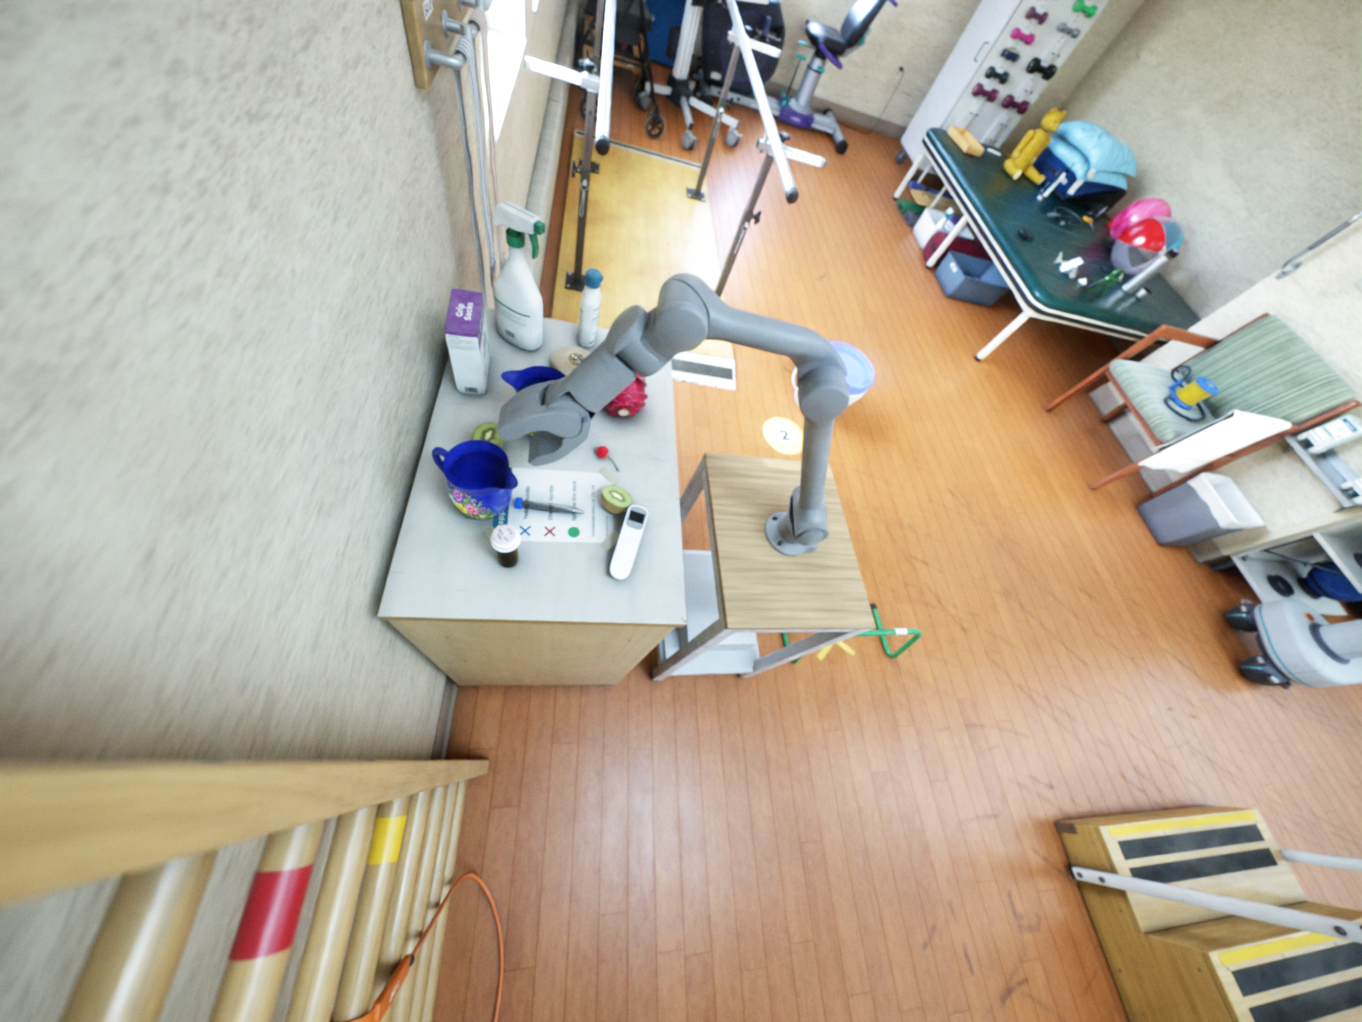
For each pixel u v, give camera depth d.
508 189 1.551
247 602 0.406
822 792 1.435
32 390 0.230
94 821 0.142
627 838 1.248
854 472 2.162
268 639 0.441
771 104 3.935
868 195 3.778
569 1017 1.056
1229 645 2.252
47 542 0.243
